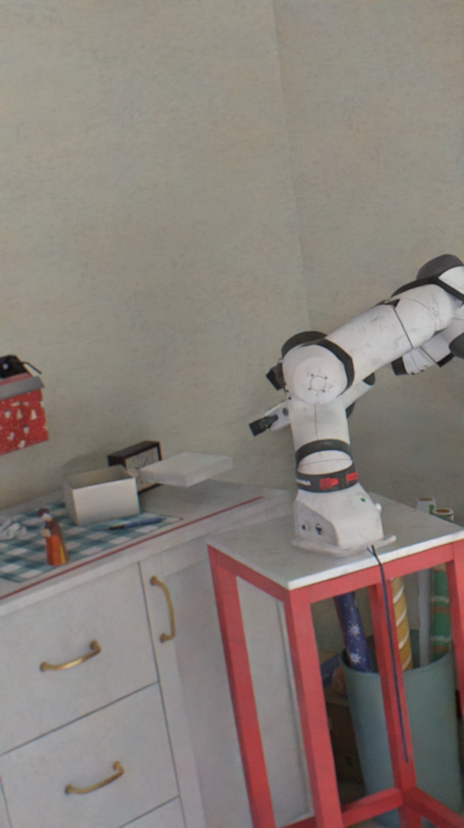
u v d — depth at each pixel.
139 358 3.801
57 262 3.599
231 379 4.049
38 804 2.853
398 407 4.128
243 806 3.302
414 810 3.323
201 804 3.192
